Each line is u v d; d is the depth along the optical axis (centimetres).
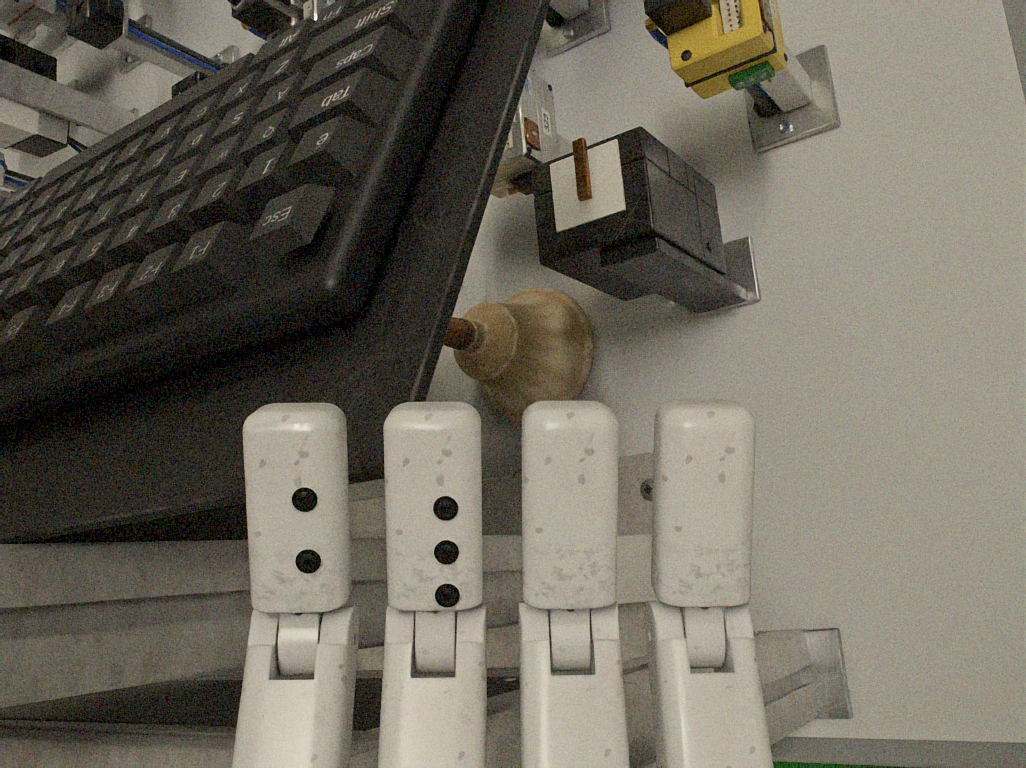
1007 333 39.2
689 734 12.3
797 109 45.5
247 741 12.1
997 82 40.9
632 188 37.4
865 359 42.5
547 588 12.8
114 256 25.3
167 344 21.5
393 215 20.6
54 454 24.6
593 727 12.3
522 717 12.5
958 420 39.8
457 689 12.5
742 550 12.8
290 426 12.3
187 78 59.3
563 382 50.7
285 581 12.7
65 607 24.0
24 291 27.6
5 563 22.5
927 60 42.8
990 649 37.9
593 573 12.8
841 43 45.3
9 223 34.6
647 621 13.8
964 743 38.0
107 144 33.3
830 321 43.7
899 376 41.5
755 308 46.0
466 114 22.9
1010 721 37.1
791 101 44.7
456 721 12.3
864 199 43.6
